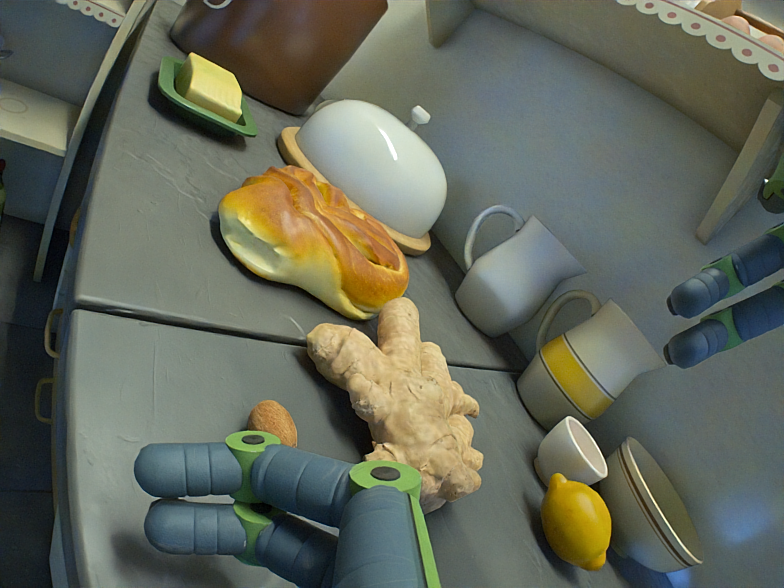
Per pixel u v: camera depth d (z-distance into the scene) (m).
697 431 0.362
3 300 0.772
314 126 0.425
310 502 0.080
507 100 0.624
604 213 0.487
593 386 0.348
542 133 0.570
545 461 0.294
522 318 0.443
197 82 0.312
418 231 0.477
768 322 0.111
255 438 0.096
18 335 0.757
